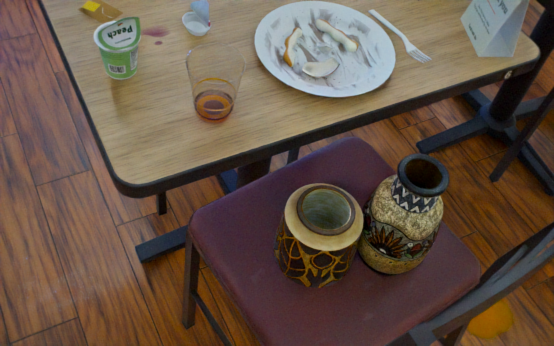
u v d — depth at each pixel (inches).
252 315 37.92
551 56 88.64
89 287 57.28
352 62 38.23
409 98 36.89
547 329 60.67
